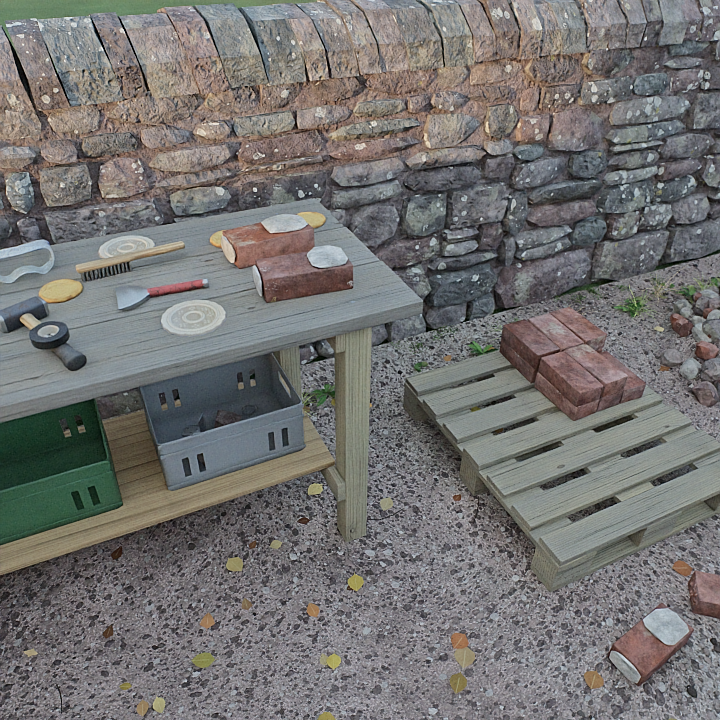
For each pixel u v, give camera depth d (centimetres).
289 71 207.4
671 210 323.6
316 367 270.9
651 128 288.2
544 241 297.1
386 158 242.1
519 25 235.1
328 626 179.1
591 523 190.3
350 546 200.3
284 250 168.9
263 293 153.5
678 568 194.7
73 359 130.1
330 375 266.9
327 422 244.6
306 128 223.0
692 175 322.7
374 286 159.6
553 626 179.9
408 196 256.7
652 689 166.2
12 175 190.1
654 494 199.4
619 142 284.7
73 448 189.8
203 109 204.8
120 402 244.8
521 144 266.3
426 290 279.7
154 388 192.8
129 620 179.5
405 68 224.7
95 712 159.7
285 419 181.5
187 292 156.2
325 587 188.8
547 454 212.4
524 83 250.6
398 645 175.0
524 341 240.2
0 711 159.4
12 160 186.6
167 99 196.8
